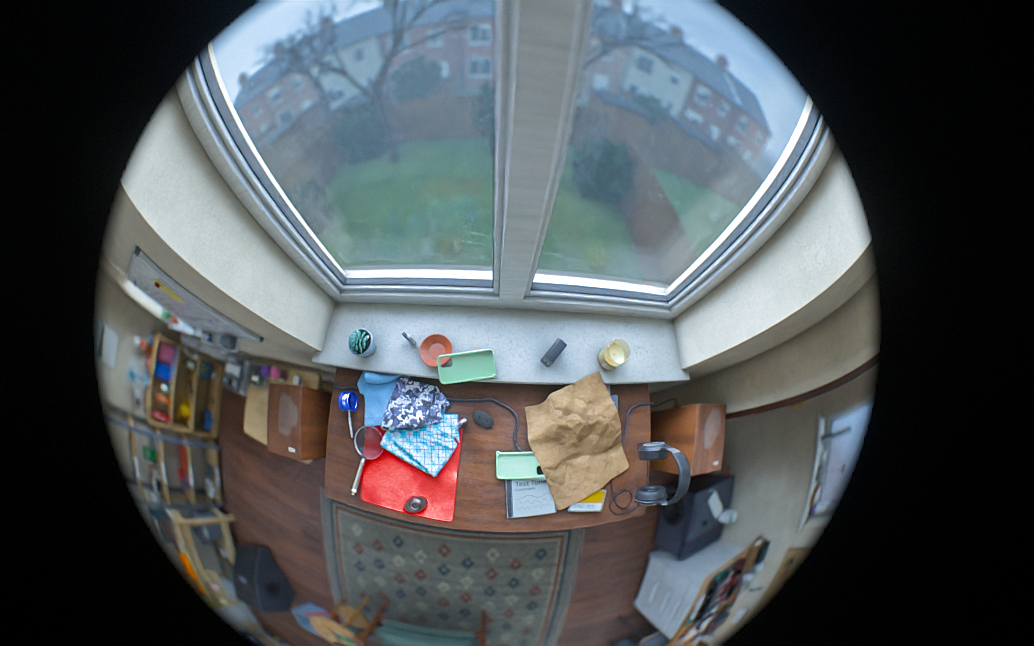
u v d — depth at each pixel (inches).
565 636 28.05
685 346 25.20
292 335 21.49
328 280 25.13
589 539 44.56
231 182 9.44
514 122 9.40
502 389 27.89
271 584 23.25
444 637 23.32
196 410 45.00
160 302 13.22
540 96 7.86
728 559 17.01
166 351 30.49
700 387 32.38
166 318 26.71
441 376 25.60
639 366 26.10
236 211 11.49
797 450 15.95
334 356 26.96
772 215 8.74
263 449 51.58
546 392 27.66
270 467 49.56
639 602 28.54
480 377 25.89
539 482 23.48
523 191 13.66
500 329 28.09
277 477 48.62
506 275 22.66
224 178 8.75
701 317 22.27
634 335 27.57
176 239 5.83
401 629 23.57
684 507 35.93
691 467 21.09
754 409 18.68
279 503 45.01
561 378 25.90
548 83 7.14
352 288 27.49
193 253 7.90
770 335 13.20
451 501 22.91
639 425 25.60
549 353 24.50
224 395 57.07
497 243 19.46
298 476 49.83
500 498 23.17
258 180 11.30
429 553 43.93
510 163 11.83
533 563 42.59
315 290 25.24
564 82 6.94
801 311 8.00
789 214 7.13
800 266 7.24
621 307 26.78
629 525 44.89
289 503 45.72
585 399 24.56
